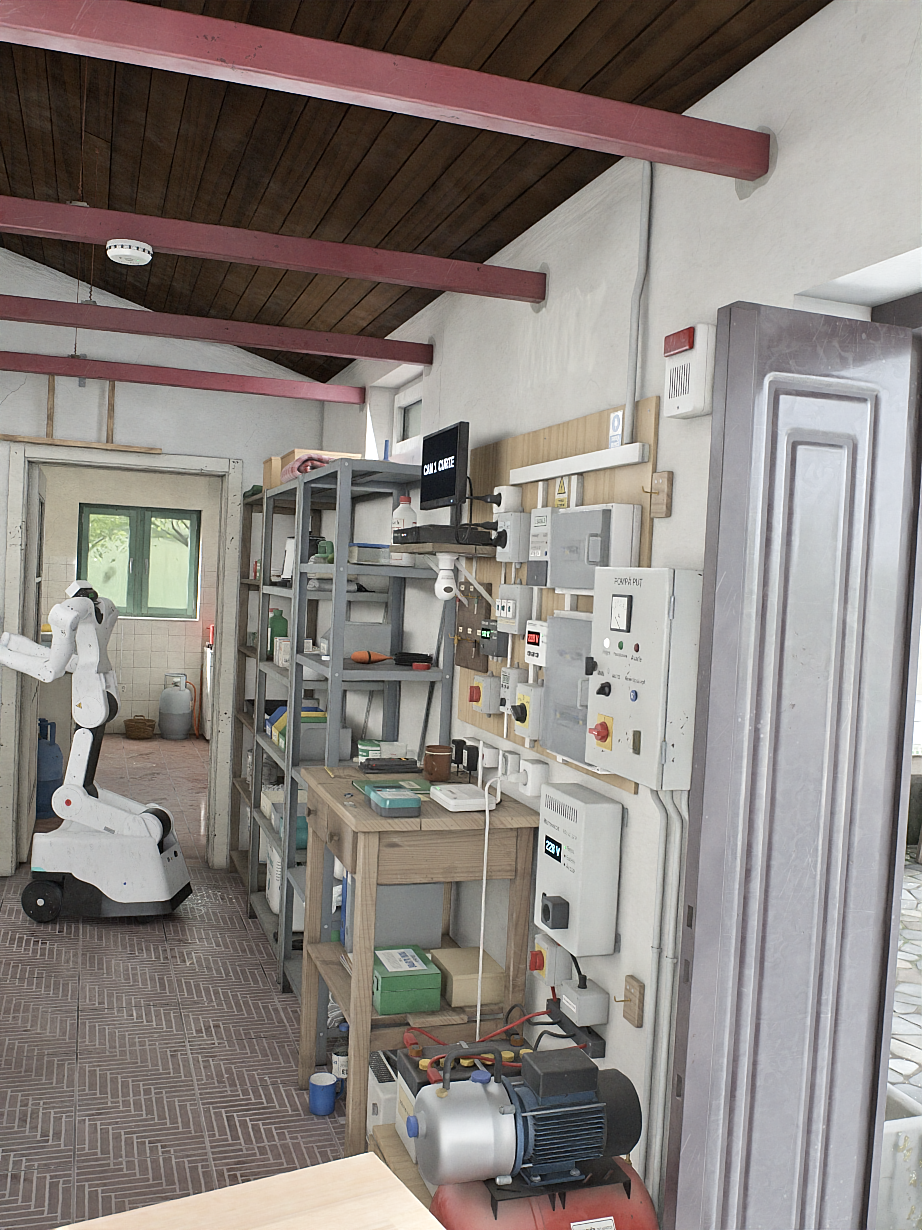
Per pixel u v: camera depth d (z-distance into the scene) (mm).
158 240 2572
